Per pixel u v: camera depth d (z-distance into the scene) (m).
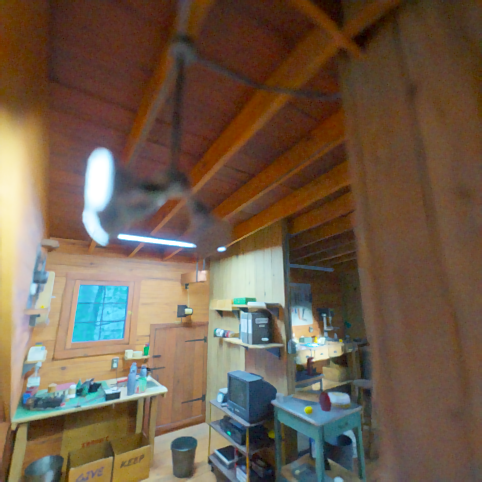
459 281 0.649
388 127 0.857
